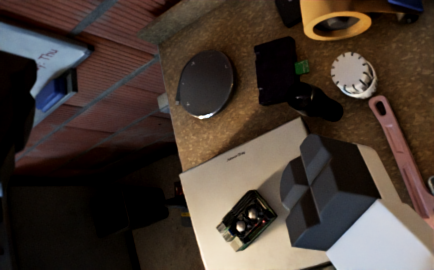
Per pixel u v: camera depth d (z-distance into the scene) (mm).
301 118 537
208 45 692
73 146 1316
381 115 509
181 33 731
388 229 60
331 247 70
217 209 591
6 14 559
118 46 797
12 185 1411
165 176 1854
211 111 644
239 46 656
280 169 544
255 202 535
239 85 648
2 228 1314
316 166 68
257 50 610
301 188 72
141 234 1906
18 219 1380
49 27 642
